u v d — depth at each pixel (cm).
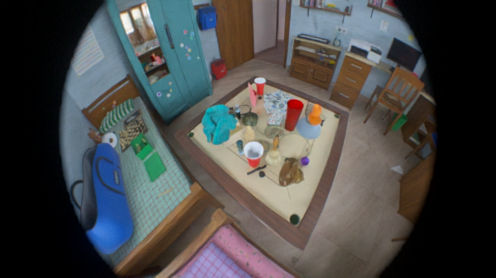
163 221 45.8
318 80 189.9
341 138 60.2
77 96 75.2
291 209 43.4
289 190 48.4
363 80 120.9
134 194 58.6
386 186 83.7
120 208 45.0
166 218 46.9
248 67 266.2
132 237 42.4
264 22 276.2
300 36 166.6
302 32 182.8
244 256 41.7
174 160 75.9
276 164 56.2
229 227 51.2
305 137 64.6
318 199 42.7
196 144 67.0
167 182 65.1
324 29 155.5
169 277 32.1
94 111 98.3
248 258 41.0
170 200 58.3
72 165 44.9
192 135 73.8
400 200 69.0
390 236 54.3
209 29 186.8
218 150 63.7
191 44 131.8
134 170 69.6
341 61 168.3
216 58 231.0
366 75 114.7
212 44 207.9
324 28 154.5
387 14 77.3
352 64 118.5
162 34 100.0
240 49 253.5
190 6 104.0
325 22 147.2
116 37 89.7
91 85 87.5
